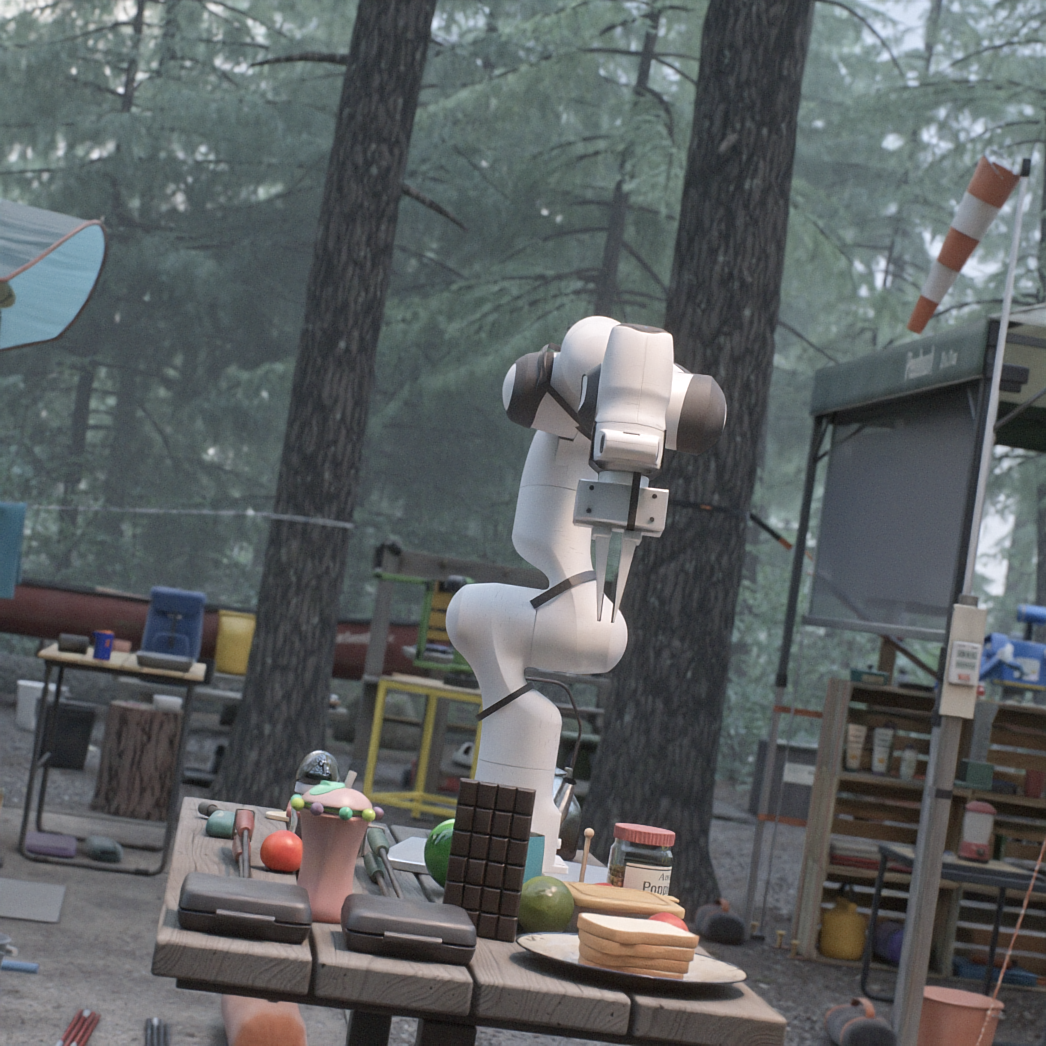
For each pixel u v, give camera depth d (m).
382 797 10.840
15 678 15.677
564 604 3.351
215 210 21.158
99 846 8.349
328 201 9.969
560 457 3.394
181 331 19.530
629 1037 2.634
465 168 18.669
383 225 9.959
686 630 9.209
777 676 8.838
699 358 9.247
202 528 21.000
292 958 2.422
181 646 11.384
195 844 3.203
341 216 9.921
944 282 6.527
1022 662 15.423
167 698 10.020
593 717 13.139
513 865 2.735
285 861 3.027
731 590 9.279
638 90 18.084
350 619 15.249
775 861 11.979
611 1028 2.459
